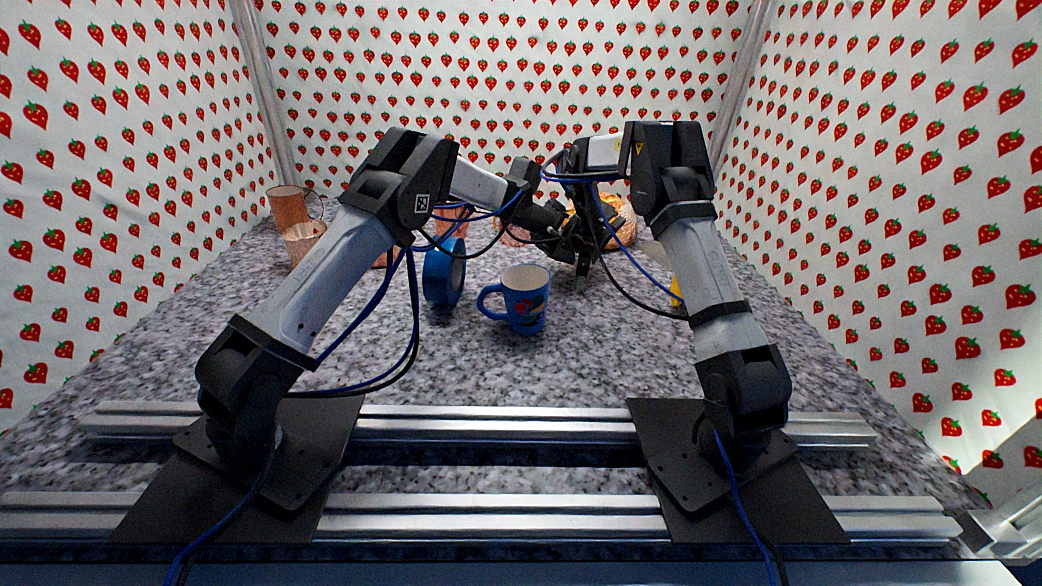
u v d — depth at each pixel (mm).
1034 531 450
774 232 948
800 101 877
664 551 458
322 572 426
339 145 1161
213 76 897
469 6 986
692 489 462
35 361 566
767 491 476
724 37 1036
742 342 449
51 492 438
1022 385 494
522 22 1007
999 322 519
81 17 614
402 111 1115
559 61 1057
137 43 709
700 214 506
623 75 1079
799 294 863
